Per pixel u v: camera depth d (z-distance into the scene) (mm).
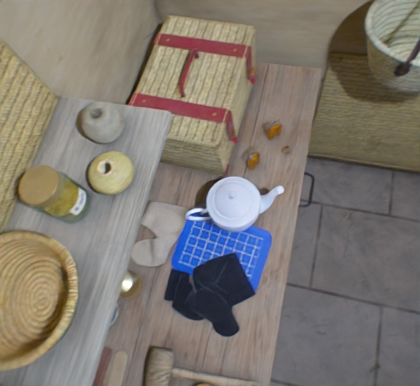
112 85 955
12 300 604
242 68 932
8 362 500
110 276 606
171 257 990
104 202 653
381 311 1599
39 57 681
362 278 1654
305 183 1840
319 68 1226
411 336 1551
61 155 699
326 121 1512
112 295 595
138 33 1046
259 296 926
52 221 655
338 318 1612
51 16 693
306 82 1117
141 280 971
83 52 810
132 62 1041
